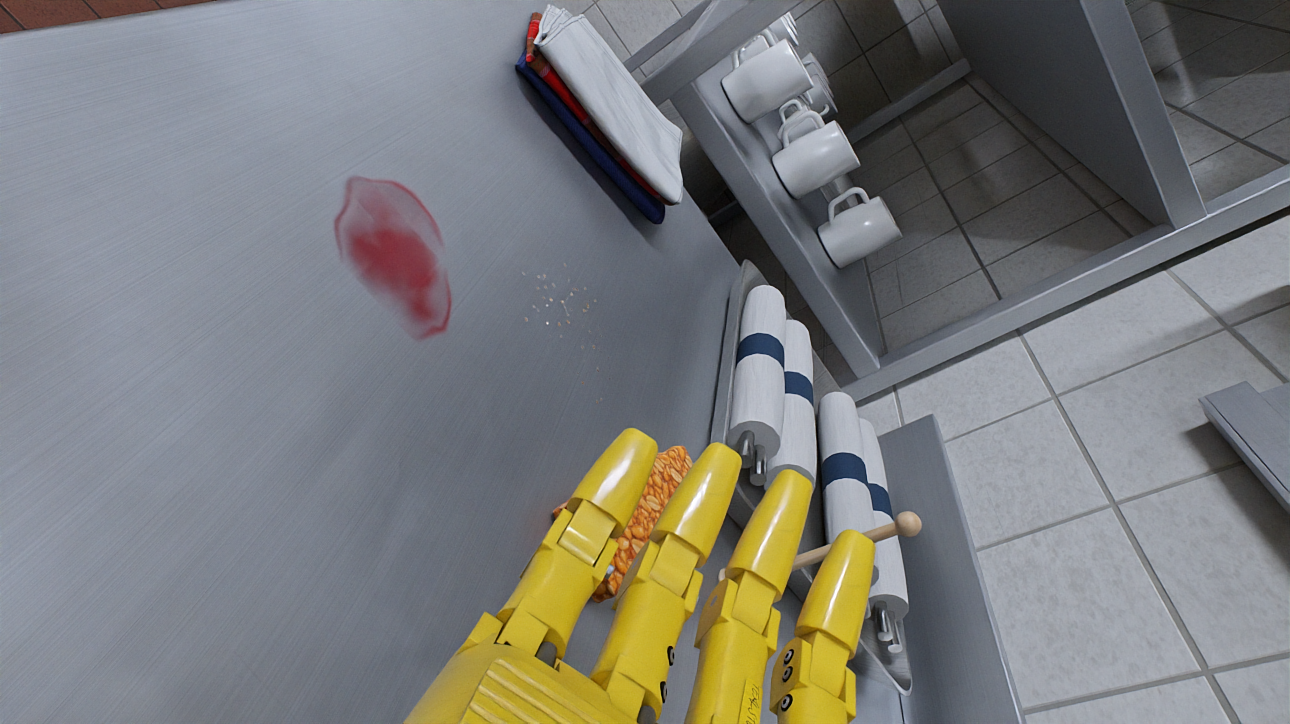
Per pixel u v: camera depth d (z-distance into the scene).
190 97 0.242
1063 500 0.602
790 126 0.851
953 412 0.770
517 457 0.299
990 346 0.815
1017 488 0.641
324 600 0.201
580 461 0.335
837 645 0.160
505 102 0.440
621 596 0.150
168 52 0.243
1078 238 0.867
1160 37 1.136
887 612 0.509
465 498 0.264
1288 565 0.463
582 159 0.499
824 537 0.541
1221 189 0.776
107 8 1.290
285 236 0.249
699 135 0.741
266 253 0.239
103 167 0.205
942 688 0.519
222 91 0.255
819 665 0.155
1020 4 0.832
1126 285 0.753
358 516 0.223
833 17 1.619
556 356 0.358
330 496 0.218
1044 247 0.896
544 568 0.136
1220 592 0.475
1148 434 0.600
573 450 0.334
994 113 1.311
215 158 0.239
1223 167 0.801
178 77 0.242
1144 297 0.723
